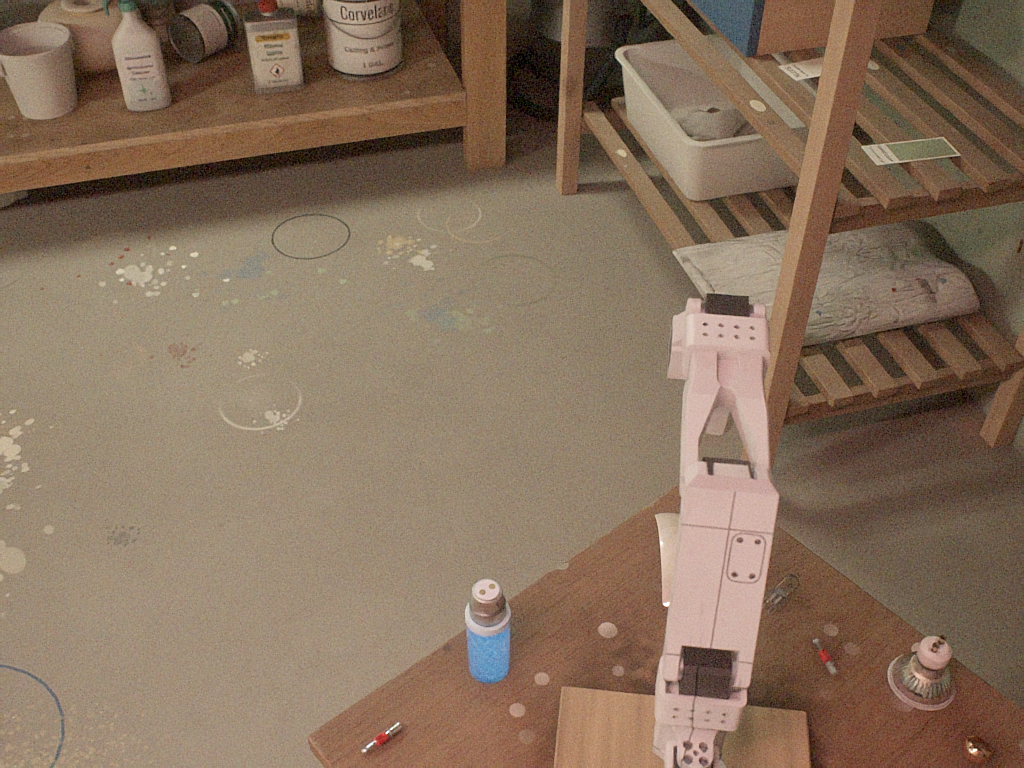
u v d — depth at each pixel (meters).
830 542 1.792
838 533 1.806
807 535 1.803
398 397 2.041
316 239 2.398
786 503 1.853
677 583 0.675
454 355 2.124
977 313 1.892
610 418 1.999
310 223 2.442
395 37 2.467
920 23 1.835
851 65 1.334
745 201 2.138
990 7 1.792
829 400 1.754
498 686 0.860
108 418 2.005
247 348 2.141
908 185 2.100
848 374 2.081
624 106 2.402
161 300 2.249
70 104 2.390
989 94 1.714
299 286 2.280
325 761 0.819
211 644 1.657
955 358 1.809
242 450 1.946
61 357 2.125
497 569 1.756
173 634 1.670
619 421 1.994
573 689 0.841
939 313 1.855
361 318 2.205
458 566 1.761
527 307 2.228
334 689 1.602
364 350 2.136
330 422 1.995
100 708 1.580
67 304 2.241
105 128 2.346
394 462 1.924
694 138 2.247
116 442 1.961
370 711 0.845
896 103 1.694
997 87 1.716
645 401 2.031
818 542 1.792
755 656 0.879
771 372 1.663
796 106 1.681
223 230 2.424
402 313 2.216
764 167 2.112
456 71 2.943
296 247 2.378
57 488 1.883
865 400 1.789
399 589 1.729
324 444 1.956
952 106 1.686
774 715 0.824
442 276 2.302
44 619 1.690
